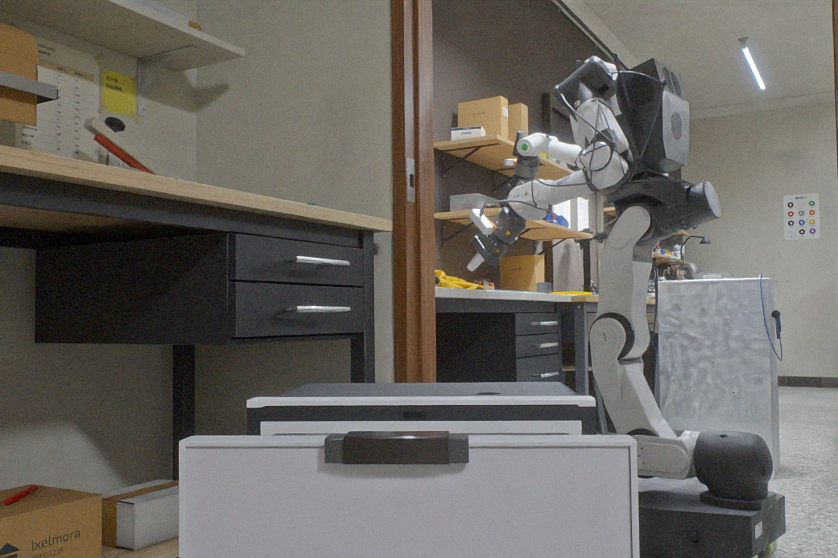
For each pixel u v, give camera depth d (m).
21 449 1.674
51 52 1.763
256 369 2.008
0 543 1.292
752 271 7.469
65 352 1.772
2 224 1.551
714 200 2.217
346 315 1.642
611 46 5.707
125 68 1.941
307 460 0.754
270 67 2.016
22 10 1.660
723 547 2.002
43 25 1.745
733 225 7.567
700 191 2.181
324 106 1.925
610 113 2.139
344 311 1.563
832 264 7.133
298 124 1.964
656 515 2.064
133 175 1.137
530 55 4.337
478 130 3.278
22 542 1.326
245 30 2.063
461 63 3.581
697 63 6.291
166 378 2.024
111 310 1.514
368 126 1.858
